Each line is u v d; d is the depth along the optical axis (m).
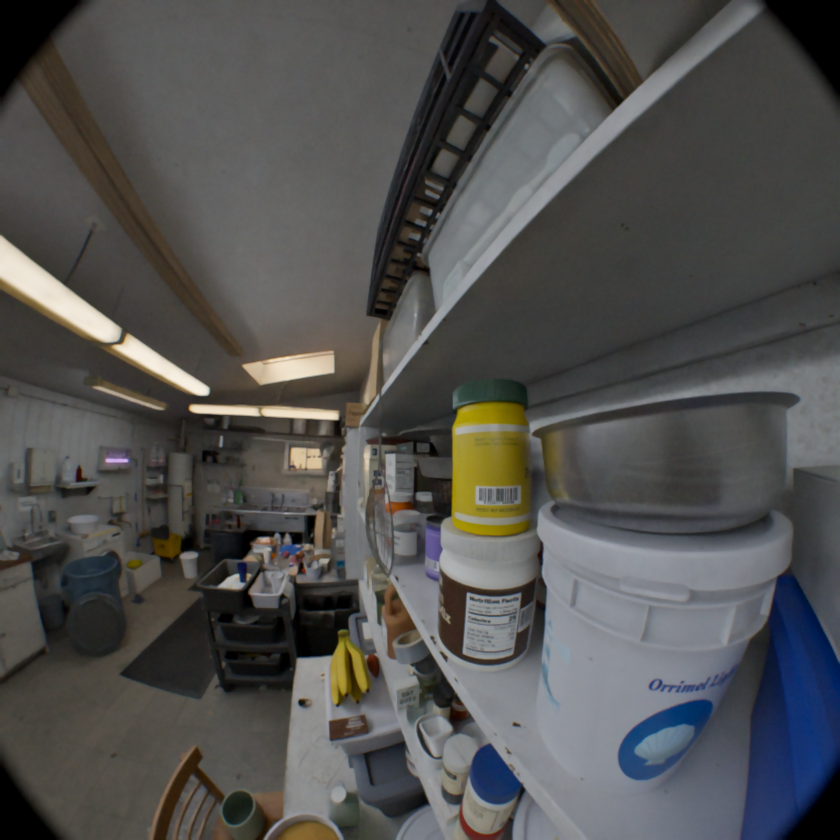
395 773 0.266
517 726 0.105
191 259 0.752
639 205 0.077
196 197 0.490
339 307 1.828
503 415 0.217
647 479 0.071
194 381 1.399
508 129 0.124
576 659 0.084
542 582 0.273
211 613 1.591
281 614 1.169
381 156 0.684
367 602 0.849
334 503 3.749
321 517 2.299
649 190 0.065
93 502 1.062
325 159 0.625
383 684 0.471
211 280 0.966
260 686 1.025
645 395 0.242
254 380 2.656
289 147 0.512
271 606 1.171
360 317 2.090
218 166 0.433
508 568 0.189
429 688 0.394
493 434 0.214
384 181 0.821
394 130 0.572
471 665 0.176
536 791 0.053
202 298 1.034
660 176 0.053
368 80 0.354
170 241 0.581
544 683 0.108
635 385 0.257
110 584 0.749
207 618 0.927
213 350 1.649
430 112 0.142
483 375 0.429
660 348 0.204
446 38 0.095
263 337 1.835
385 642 0.565
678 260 0.098
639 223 0.088
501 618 0.177
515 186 0.181
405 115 0.513
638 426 0.075
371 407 0.755
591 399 0.335
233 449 3.577
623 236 0.104
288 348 2.215
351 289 1.639
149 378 1.442
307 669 0.791
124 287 0.576
